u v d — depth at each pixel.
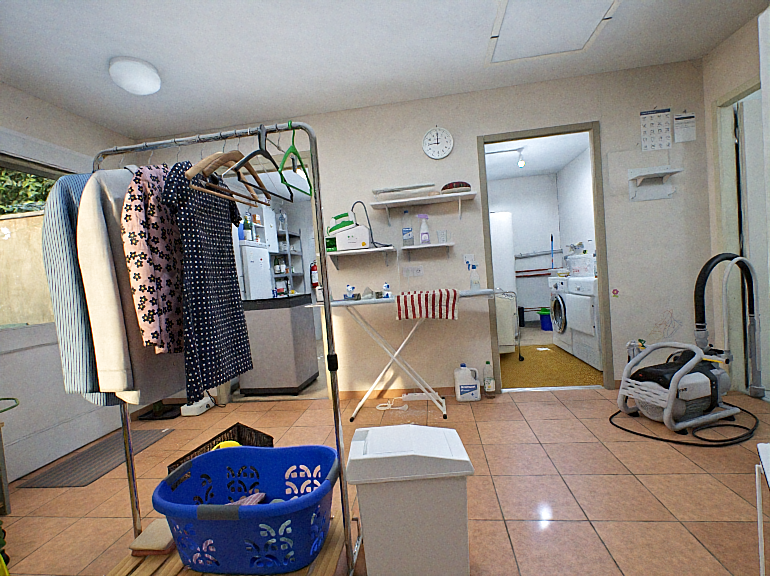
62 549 1.541
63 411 2.490
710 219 2.717
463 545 1.130
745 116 2.525
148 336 1.058
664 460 1.832
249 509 1.073
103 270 1.048
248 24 1.953
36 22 1.818
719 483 1.619
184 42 2.053
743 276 2.673
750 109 2.517
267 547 1.232
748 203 2.550
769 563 1.193
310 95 2.754
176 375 1.309
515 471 1.843
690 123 2.705
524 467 1.873
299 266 6.432
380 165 3.019
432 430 1.290
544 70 2.671
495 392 2.982
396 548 1.130
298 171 4.415
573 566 1.245
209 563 1.197
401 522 1.124
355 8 1.901
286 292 5.316
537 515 1.510
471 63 2.501
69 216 1.106
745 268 2.430
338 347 3.143
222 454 1.478
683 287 2.772
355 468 1.102
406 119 2.973
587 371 3.357
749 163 2.536
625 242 2.808
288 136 3.106
